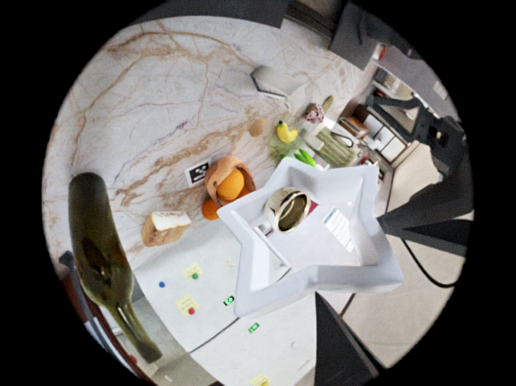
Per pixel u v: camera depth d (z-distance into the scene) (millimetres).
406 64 1064
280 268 788
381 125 3522
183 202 416
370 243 61
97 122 119
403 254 1199
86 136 116
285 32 189
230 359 466
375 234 62
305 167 115
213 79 205
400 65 1165
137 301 3251
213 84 213
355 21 162
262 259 86
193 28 113
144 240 333
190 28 110
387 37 160
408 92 2954
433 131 84
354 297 1373
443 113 973
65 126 76
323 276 60
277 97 232
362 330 846
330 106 581
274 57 234
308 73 332
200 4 66
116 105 127
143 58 107
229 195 360
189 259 700
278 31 181
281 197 100
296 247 1653
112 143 159
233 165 322
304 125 581
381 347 519
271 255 819
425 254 865
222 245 785
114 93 113
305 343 569
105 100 109
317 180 105
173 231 383
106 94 105
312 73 341
